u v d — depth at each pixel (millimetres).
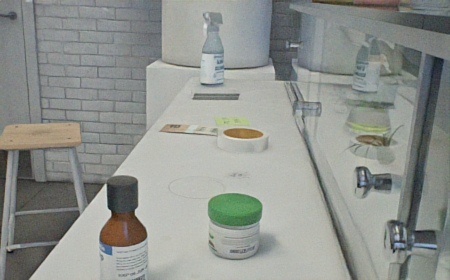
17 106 3023
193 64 1933
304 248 571
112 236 439
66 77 2950
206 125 1093
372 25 463
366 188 390
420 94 325
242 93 1468
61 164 3110
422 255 300
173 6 1926
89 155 3080
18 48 2920
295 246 575
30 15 2841
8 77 2975
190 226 615
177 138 986
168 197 699
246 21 1901
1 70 2966
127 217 443
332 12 707
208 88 1526
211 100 1354
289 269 526
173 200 690
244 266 528
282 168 836
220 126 1089
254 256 549
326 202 703
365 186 390
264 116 1195
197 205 677
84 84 2954
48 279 491
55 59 2923
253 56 1965
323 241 589
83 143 3062
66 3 2824
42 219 2628
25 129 2024
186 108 1248
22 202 2827
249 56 1952
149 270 514
